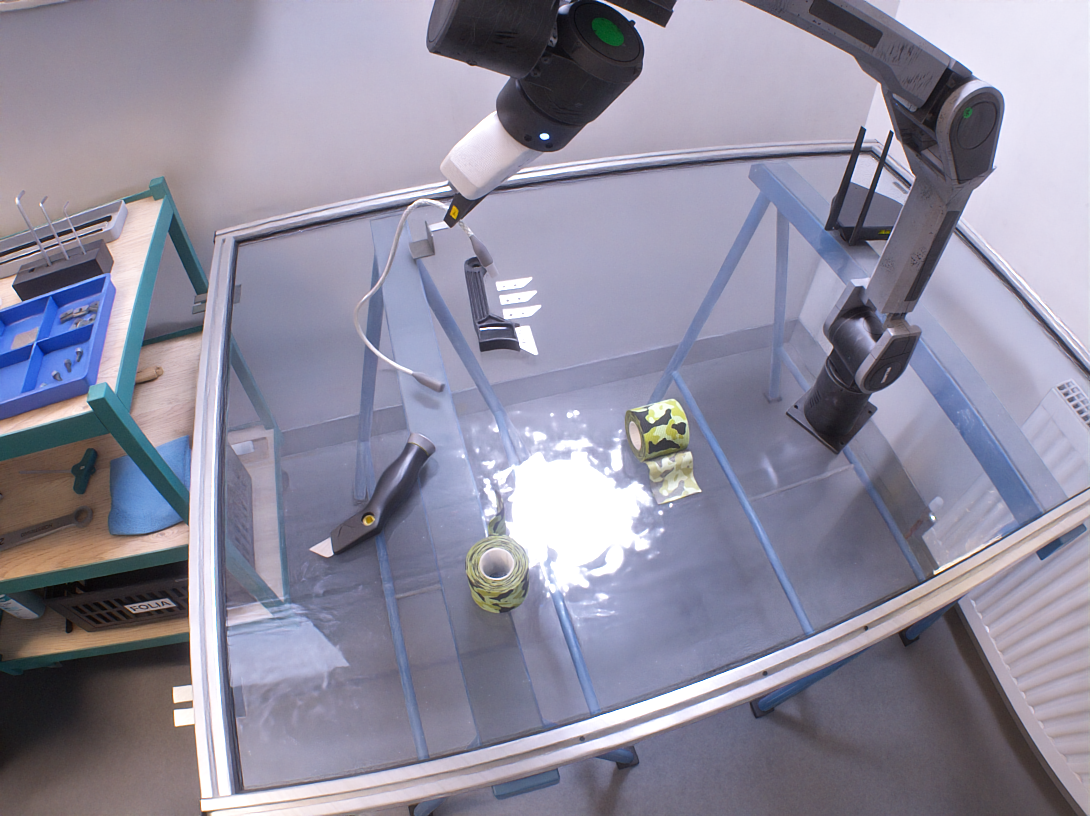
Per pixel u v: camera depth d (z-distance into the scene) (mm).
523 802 1088
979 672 1185
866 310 597
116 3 719
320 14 843
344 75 935
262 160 1004
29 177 856
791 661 521
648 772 1121
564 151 1170
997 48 866
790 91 1176
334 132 1009
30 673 1188
